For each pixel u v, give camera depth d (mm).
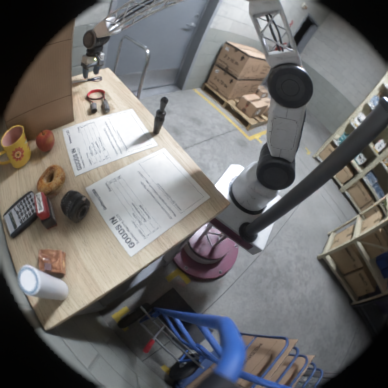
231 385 104
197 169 611
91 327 580
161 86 2389
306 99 457
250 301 1337
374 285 1425
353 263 1556
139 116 646
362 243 1407
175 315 497
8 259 253
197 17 1638
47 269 281
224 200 587
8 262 246
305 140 3125
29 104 337
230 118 2515
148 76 2069
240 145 2265
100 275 356
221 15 1623
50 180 394
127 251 408
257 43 2482
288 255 1693
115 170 503
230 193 880
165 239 460
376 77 2542
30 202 341
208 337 343
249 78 2387
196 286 1272
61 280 301
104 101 602
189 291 1236
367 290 1467
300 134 586
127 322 798
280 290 1471
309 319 1392
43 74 307
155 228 464
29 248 301
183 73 2311
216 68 2353
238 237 810
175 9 1379
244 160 2144
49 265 289
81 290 319
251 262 1524
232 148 2178
